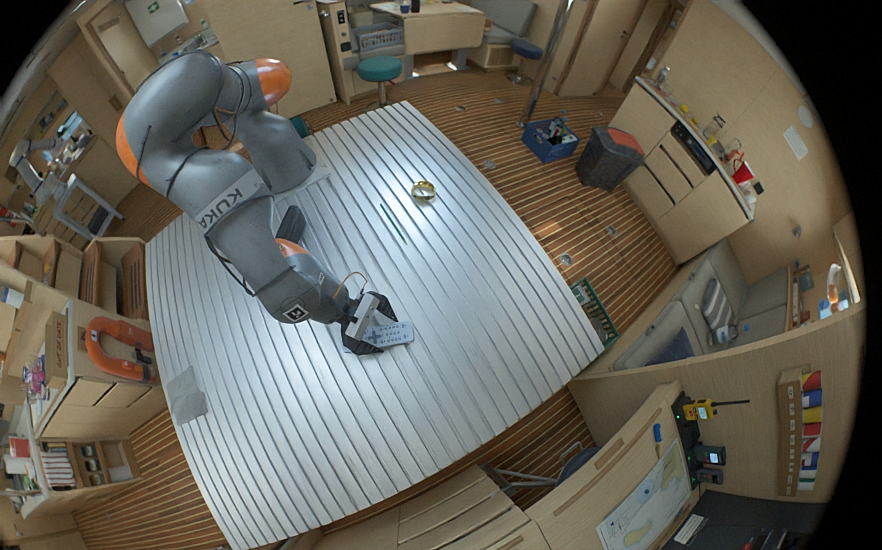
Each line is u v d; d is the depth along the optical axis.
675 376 0.620
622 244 1.593
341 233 0.783
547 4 1.203
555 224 1.618
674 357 0.817
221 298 0.744
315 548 0.982
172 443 1.271
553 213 1.641
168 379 0.683
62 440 0.622
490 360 0.689
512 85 2.076
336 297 0.525
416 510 1.012
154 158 0.243
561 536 0.511
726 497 0.358
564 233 1.602
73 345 0.551
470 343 0.700
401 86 2.022
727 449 0.399
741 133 0.545
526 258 0.766
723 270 1.045
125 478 1.043
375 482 0.626
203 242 0.792
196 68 0.187
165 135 0.230
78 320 0.611
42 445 0.459
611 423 1.069
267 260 0.383
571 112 1.994
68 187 0.918
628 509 0.510
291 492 0.604
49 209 0.983
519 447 1.290
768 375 0.249
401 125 0.912
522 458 1.274
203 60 0.190
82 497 0.685
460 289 0.738
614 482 0.541
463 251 0.778
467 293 0.733
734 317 0.974
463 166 0.863
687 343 0.834
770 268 0.749
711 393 0.471
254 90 0.417
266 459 0.625
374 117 0.924
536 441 1.295
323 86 1.757
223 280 0.753
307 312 0.464
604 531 0.500
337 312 0.540
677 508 0.484
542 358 0.688
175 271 0.768
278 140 0.658
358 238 0.777
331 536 1.075
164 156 0.253
